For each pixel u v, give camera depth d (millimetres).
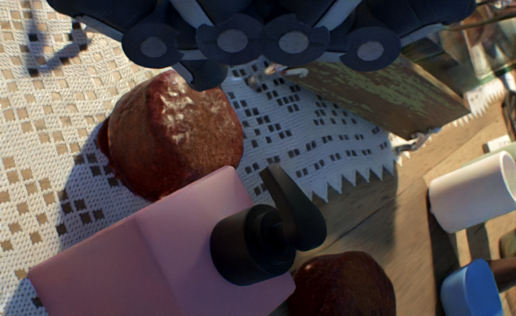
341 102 618
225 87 540
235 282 276
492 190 682
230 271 271
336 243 580
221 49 145
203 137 407
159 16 139
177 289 265
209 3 132
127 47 144
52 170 384
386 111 640
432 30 142
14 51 391
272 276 268
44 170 379
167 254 267
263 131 557
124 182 416
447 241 754
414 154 769
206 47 144
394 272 637
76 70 426
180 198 286
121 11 136
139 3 137
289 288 317
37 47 407
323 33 141
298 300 483
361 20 141
